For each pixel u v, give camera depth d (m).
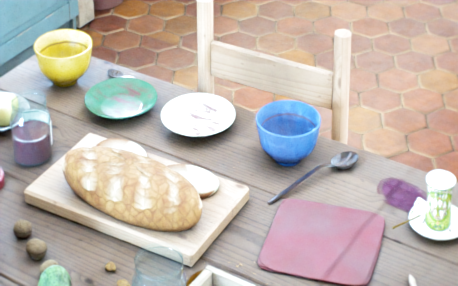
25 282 1.936
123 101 2.427
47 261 1.930
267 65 2.396
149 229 2.009
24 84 2.507
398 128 4.020
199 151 2.273
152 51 4.525
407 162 3.840
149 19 4.766
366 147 3.920
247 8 4.842
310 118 2.252
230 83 4.304
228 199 2.083
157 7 4.859
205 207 2.063
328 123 4.053
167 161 2.191
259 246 2.011
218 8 4.845
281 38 4.608
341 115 2.335
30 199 2.115
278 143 2.169
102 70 2.557
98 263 1.977
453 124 4.041
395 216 2.082
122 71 2.552
